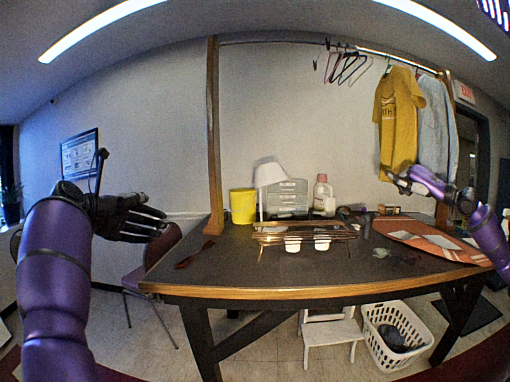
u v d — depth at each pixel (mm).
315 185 1437
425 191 597
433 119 770
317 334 1188
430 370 867
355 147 1435
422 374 867
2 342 672
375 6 656
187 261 764
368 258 758
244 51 1257
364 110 1338
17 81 655
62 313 152
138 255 1827
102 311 1649
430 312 1433
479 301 1287
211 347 877
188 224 1700
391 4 538
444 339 860
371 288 587
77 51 842
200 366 881
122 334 1407
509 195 1120
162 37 1114
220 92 1375
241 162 1530
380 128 1046
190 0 734
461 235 902
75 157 1556
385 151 984
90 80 1320
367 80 1253
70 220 234
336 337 1140
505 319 863
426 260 681
